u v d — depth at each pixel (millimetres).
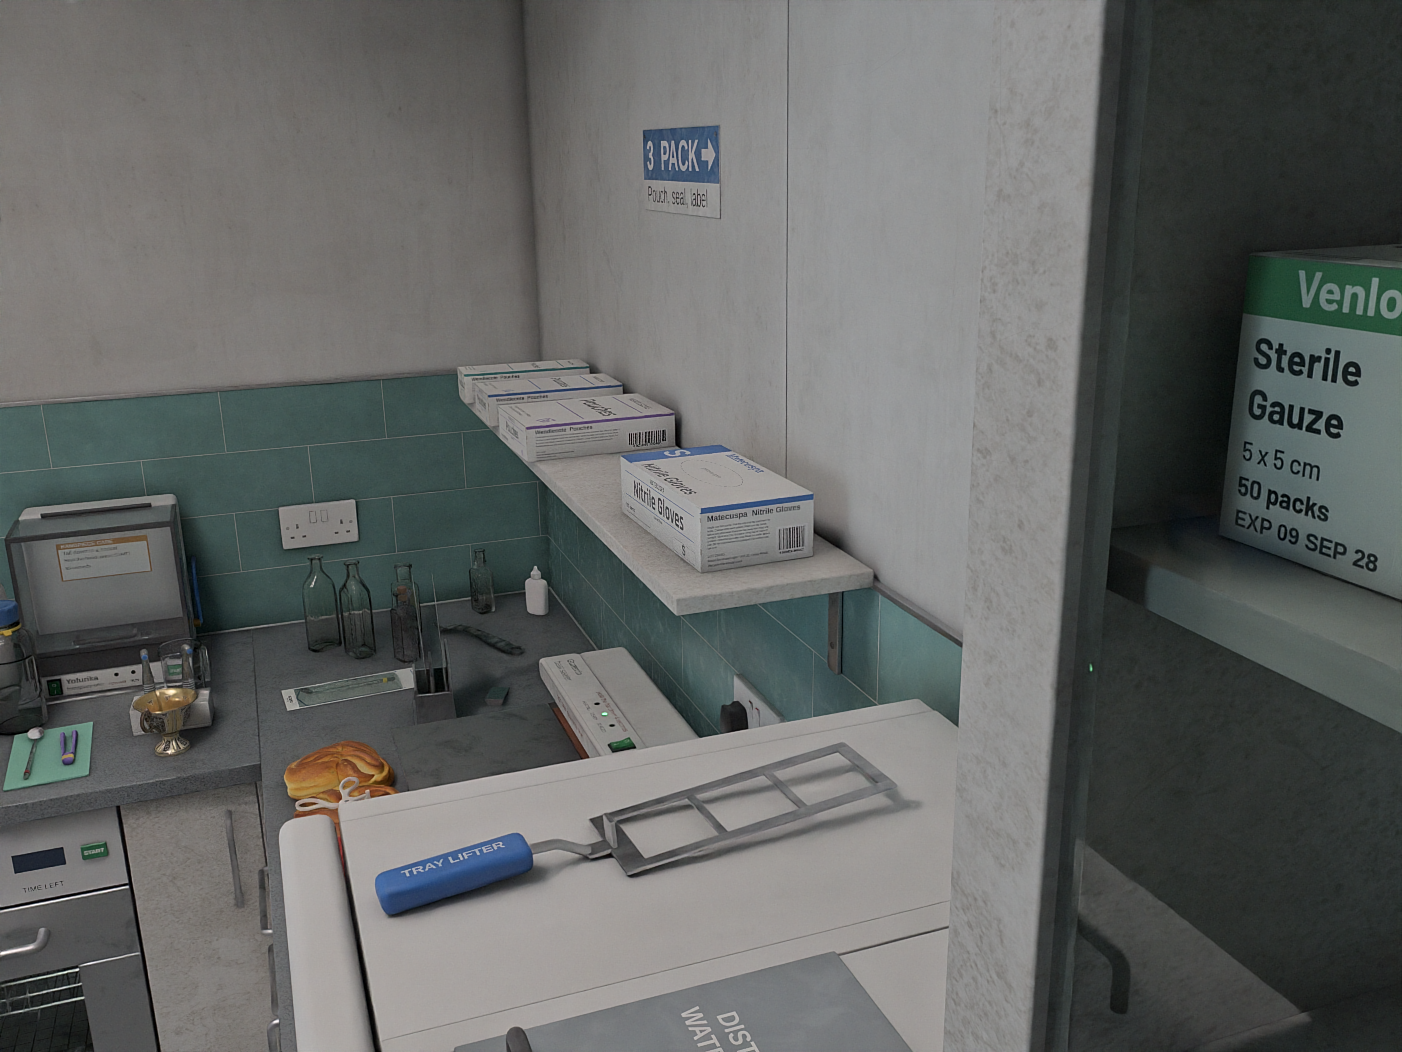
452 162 2383
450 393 2492
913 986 744
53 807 1837
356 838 915
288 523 2439
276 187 2286
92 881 1906
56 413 2251
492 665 2280
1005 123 423
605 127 1938
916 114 1076
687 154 1607
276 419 2388
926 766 1008
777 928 802
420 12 2293
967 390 1050
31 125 2126
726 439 1598
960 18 997
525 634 2424
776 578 1212
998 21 420
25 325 2203
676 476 1327
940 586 1130
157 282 2259
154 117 2187
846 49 1180
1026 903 467
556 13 2130
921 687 1171
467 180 2402
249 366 2352
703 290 1615
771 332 1424
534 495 2611
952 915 522
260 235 2298
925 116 1063
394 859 887
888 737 1058
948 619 1123
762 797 964
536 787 984
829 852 887
